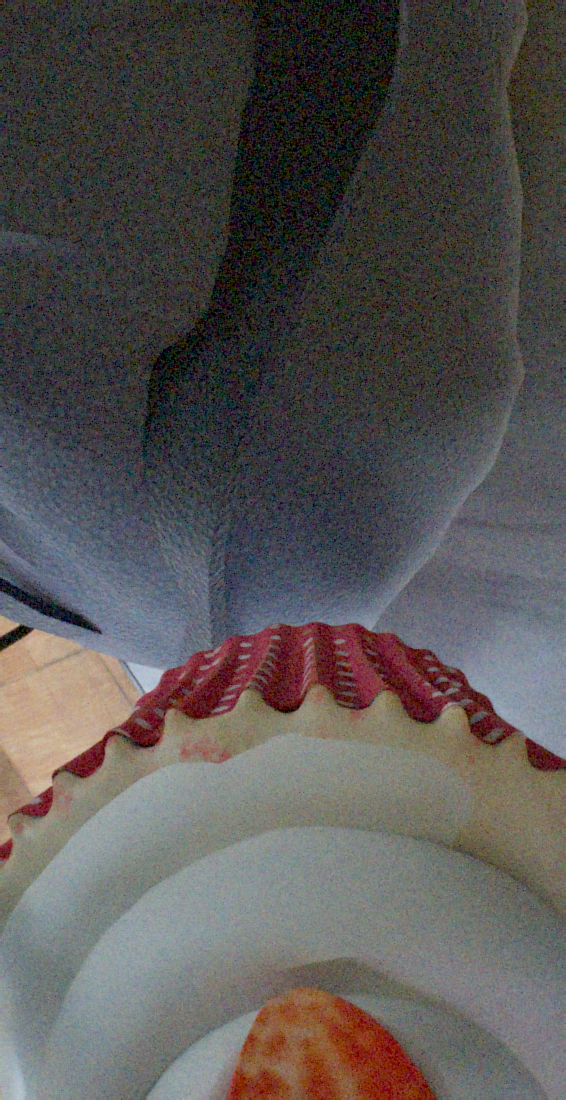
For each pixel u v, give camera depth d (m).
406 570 0.243
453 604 0.345
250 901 0.079
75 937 0.087
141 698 0.128
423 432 0.214
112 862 0.086
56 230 0.164
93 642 0.220
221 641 0.205
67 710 1.777
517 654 0.342
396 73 0.171
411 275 0.209
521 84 0.263
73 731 1.796
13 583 0.206
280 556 0.199
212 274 0.174
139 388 0.175
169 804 0.087
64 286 0.168
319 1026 0.073
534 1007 0.079
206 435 0.170
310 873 0.080
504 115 0.233
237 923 0.078
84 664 1.696
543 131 0.265
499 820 0.088
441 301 0.216
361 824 0.086
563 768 0.093
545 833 0.089
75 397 0.171
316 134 0.173
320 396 0.192
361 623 0.238
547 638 0.333
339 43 0.175
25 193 0.164
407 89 0.206
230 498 0.172
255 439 0.187
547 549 0.319
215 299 0.174
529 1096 0.078
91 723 1.760
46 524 0.182
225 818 0.086
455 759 0.088
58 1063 0.081
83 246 0.165
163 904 0.082
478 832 0.088
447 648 0.355
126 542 0.185
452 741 0.089
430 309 0.213
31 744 1.878
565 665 0.335
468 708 0.102
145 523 0.183
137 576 0.191
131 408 0.174
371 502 0.215
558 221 0.273
